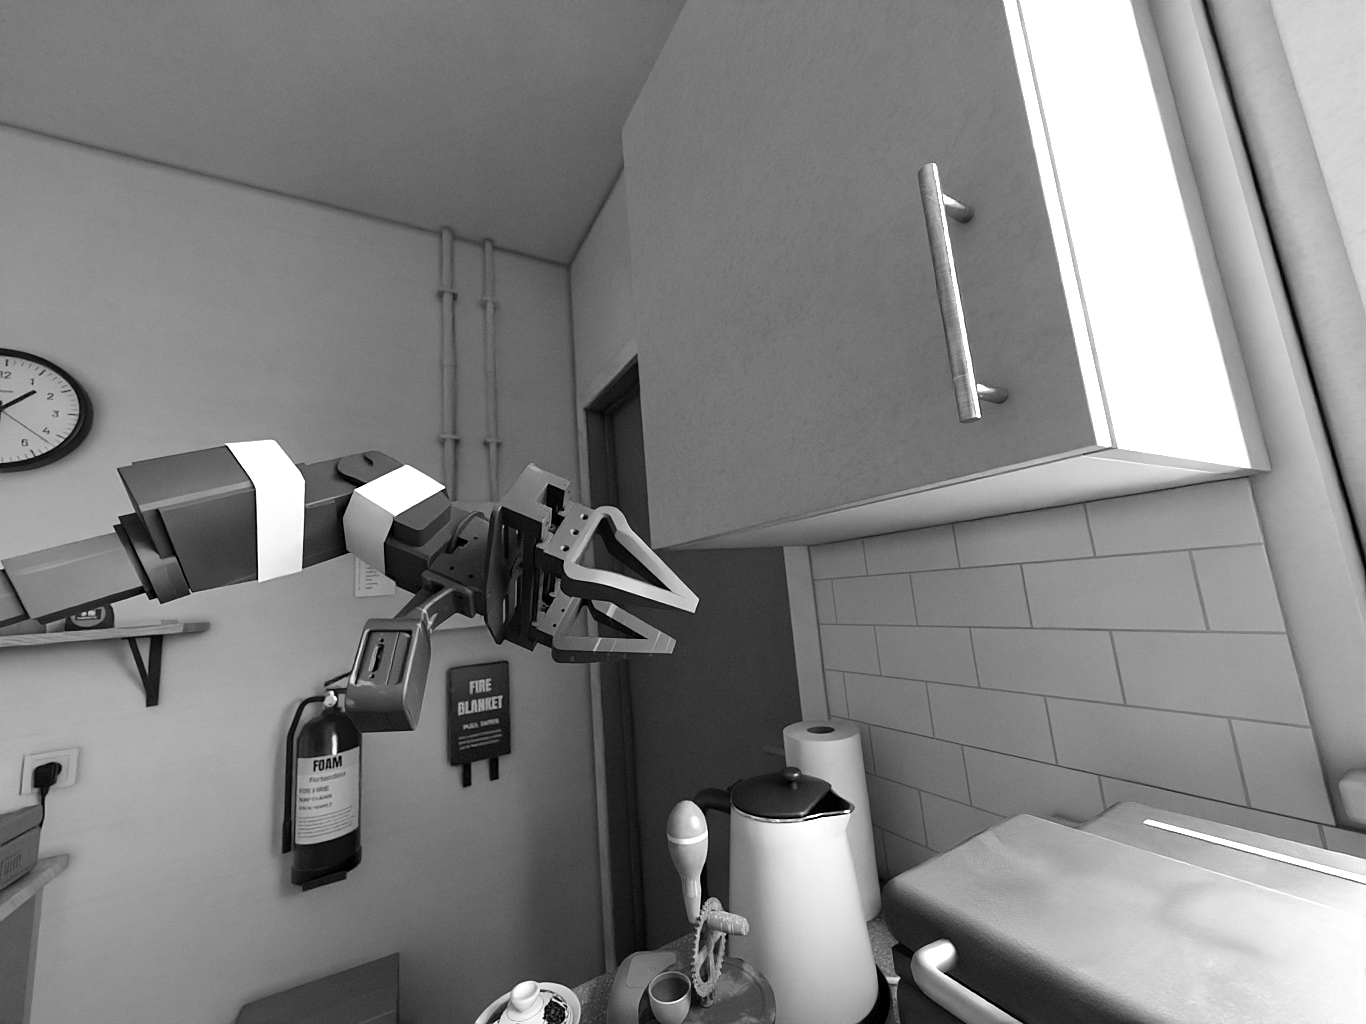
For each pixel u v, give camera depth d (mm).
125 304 1413
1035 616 598
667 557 1582
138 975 1215
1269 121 487
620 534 293
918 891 275
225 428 1474
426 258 1838
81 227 1396
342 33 1207
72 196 1398
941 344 365
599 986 610
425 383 1763
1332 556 418
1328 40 443
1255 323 456
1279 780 435
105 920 1205
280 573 290
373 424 1662
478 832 1609
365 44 1234
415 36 1225
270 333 1567
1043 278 309
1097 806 545
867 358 420
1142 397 325
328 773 1318
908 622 741
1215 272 465
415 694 262
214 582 266
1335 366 452
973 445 345
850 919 519
